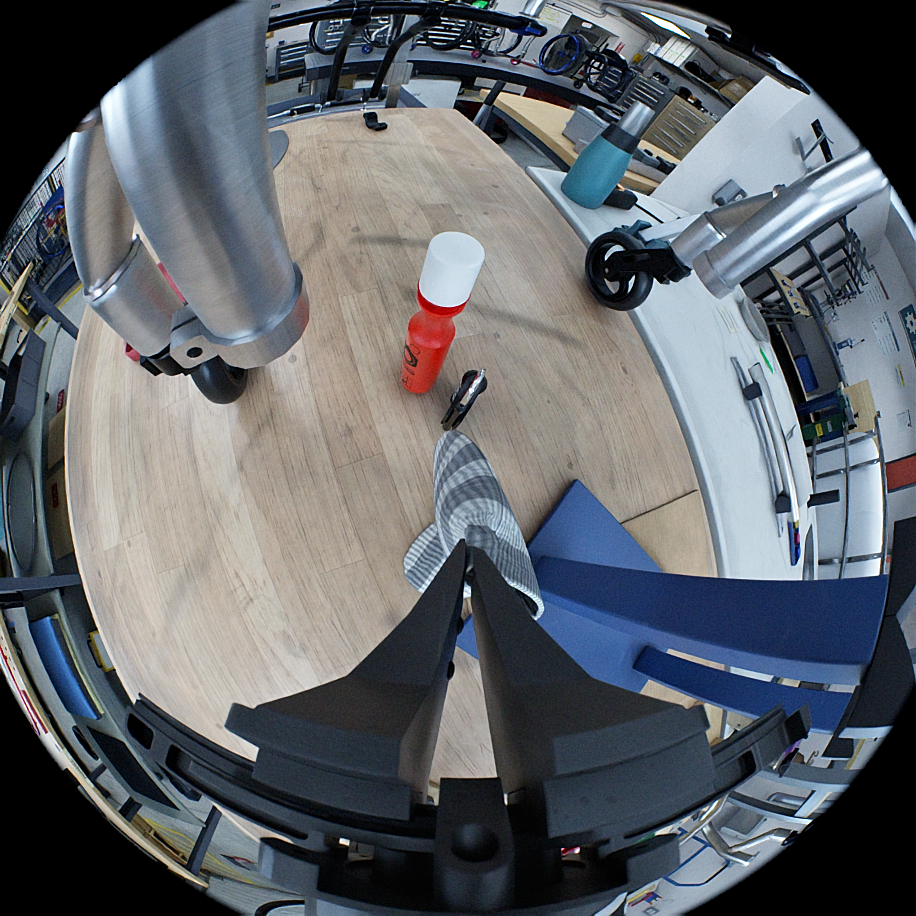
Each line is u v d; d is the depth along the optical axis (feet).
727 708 0.455
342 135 1.105
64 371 2.374
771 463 1.344
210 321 0.202
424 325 0.614
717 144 1.116
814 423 4.013
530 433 0.975
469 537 0.333
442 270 0.438
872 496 1.469
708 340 1.380
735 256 0.417
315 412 0.835
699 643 0.289
